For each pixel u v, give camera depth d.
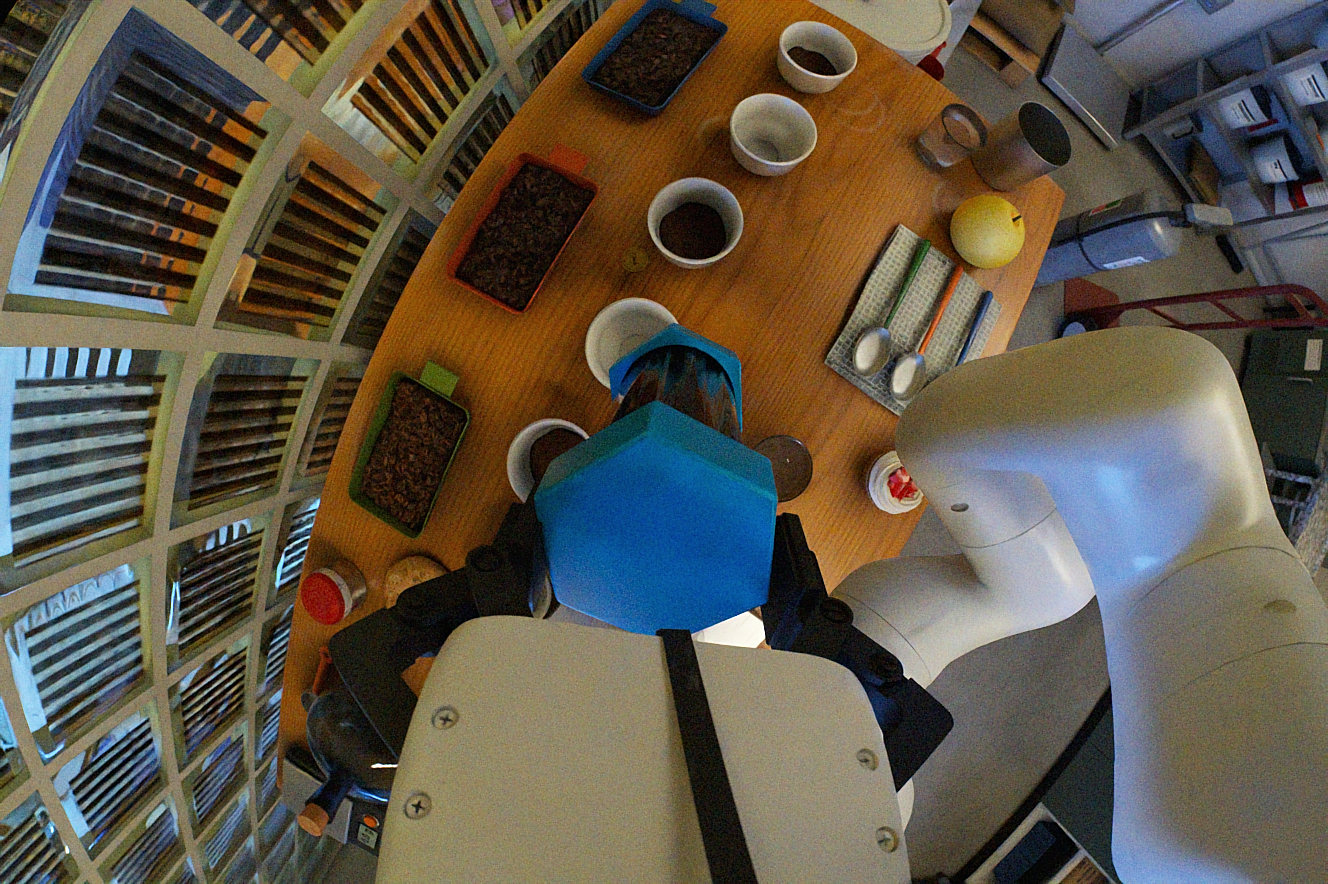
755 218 0.449
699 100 0.421
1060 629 1.679
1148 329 0.116
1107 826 1.338
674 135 0.425
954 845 1.852
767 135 0.425
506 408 0.451
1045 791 1.797
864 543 0.517
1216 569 0.090
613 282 0.445
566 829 0.060
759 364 0.474
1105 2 0.988
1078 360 0.131
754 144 0.429
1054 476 0.133
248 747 0.478
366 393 0.429
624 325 0.436
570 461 0.138
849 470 0.501
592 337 0.397
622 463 0.127
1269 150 0.840
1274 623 0.064
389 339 0.424
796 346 0.475
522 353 0.445
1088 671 1.759
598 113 0.412
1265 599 0.070
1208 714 0.065
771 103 0.382
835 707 0.096
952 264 0.470
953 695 1.650
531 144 0.409
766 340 0.471
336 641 0.090
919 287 0.468
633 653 0.097
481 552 0.122
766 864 0.061
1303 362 1.216
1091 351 0.129
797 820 0.070
